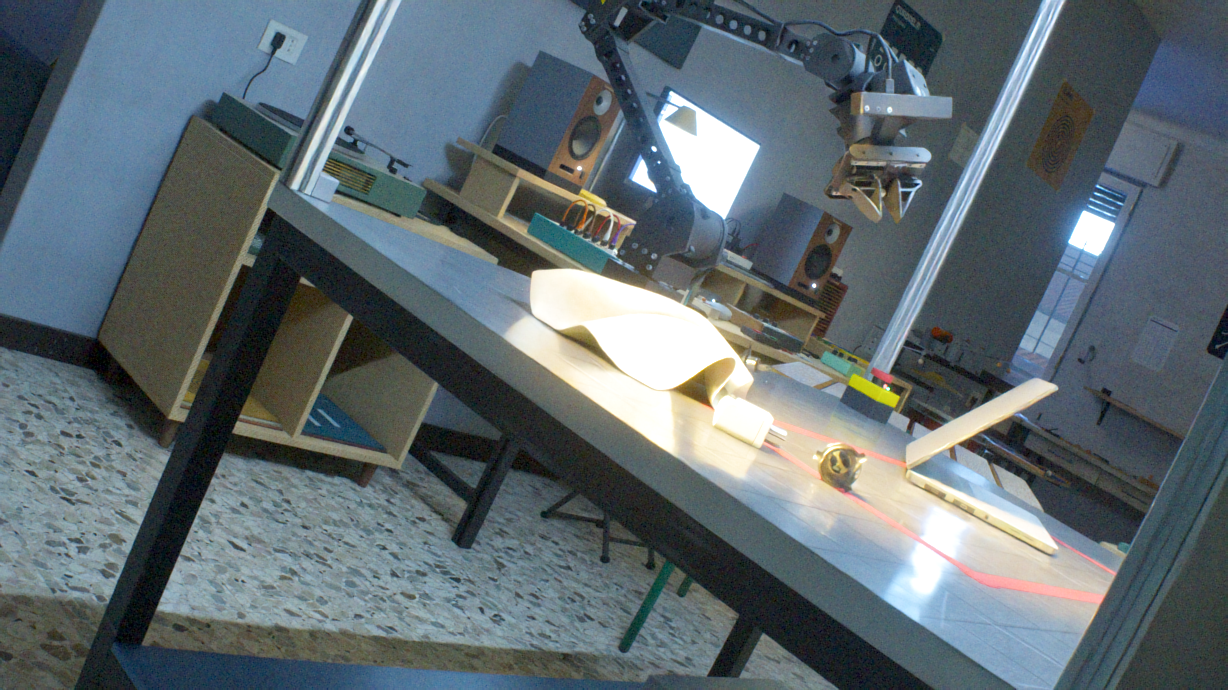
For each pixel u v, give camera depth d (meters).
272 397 3.147
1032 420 7.864
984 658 0.838
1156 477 7.273
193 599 2.241
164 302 2.931
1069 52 5.646
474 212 3.412
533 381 1.133
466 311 1.214
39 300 2.980
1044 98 5.642
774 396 1.828
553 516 3.938
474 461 4.112
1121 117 6.225
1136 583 0.769
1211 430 0.762
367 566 2.813
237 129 2.941
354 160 2.929
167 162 3.071
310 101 3.269
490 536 3.448
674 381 1.373
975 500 1.645
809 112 4.581
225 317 3.320
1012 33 5.272
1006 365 6.359
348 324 3.045
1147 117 7.792
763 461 1.208
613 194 4.099
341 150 2.937
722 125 3.979
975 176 2.351
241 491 2.866
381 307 1.305
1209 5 5.379
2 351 2.920
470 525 3.228
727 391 1.496
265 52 3.133
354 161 2.928
